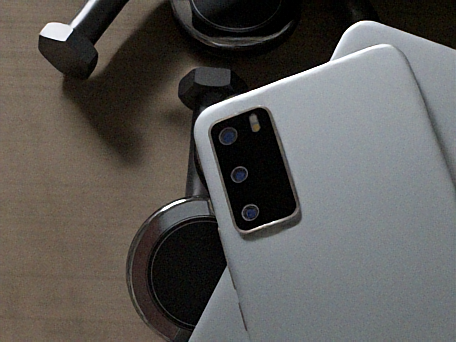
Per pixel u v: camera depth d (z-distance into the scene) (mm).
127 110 425
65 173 412
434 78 365
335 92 363
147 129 421
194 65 435
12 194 408
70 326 384
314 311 340
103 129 421
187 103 417
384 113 356
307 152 359
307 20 446
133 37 441
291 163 359
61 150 417
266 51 433
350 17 431
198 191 393
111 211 405
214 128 369
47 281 392
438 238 337
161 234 370
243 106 370
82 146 418
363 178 350
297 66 435
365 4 431
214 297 360
